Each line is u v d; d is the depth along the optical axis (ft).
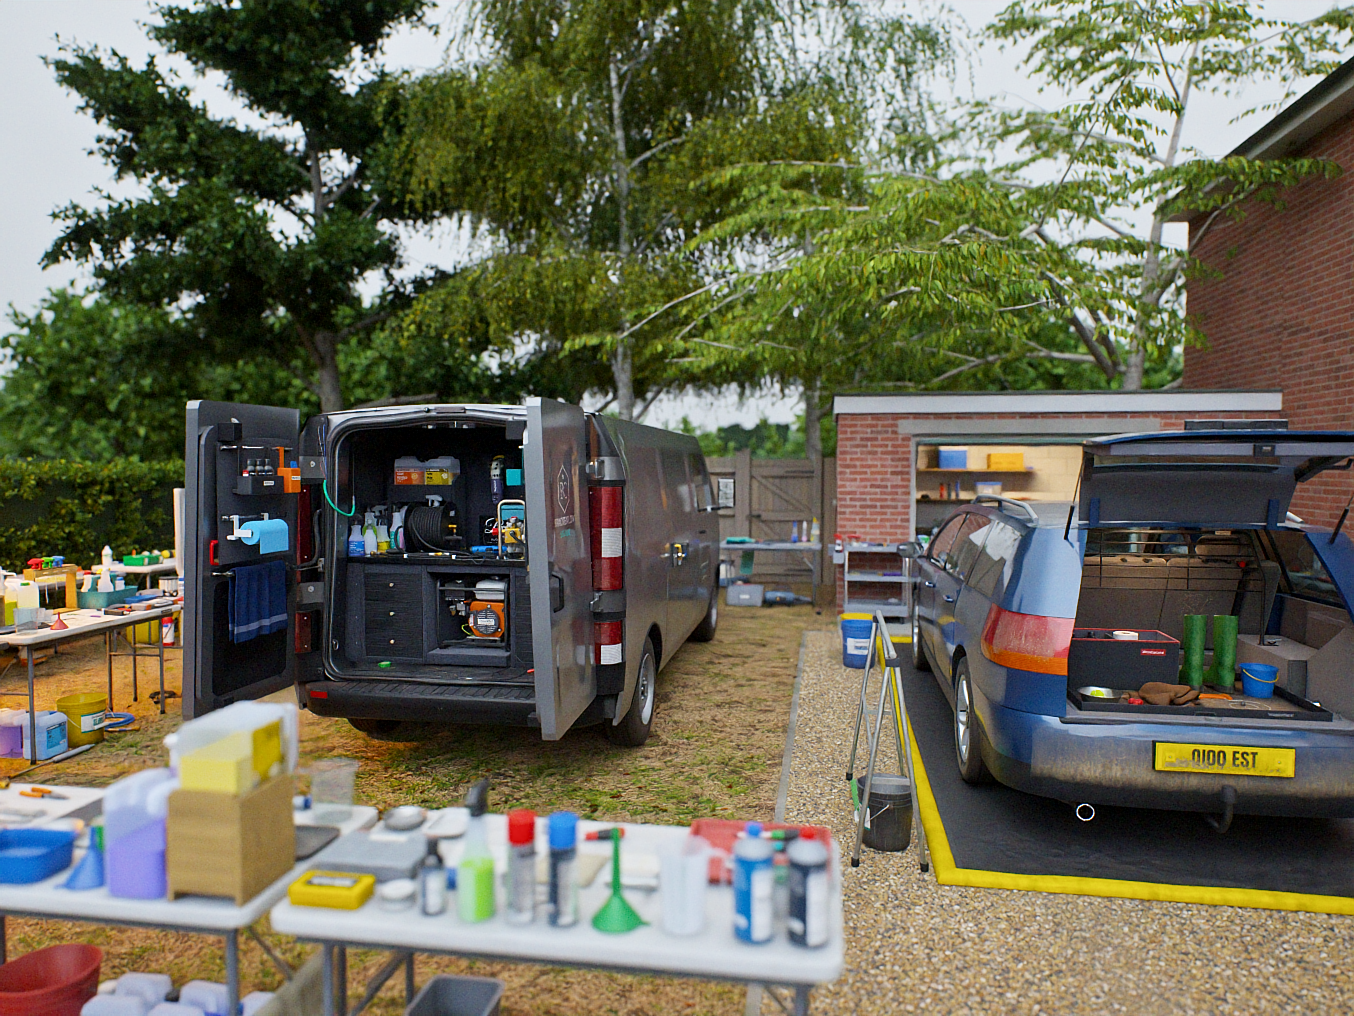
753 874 5.947
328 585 16.253
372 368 128.750
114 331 110.188
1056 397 31.936
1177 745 12.277
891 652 12.419
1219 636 14.202
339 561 16.671
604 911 6.216
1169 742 12.302
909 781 12.520
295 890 6.489
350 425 16.139
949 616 17.665
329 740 18.407
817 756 17.463
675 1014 9.269
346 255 47.121
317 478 16.325
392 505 18.403
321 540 16.341
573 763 16.809
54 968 8.866
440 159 42.831
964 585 16.834
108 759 17.193
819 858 5.901
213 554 13.319
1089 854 13.068
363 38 53.149
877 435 33.137
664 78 46.387
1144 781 12.469
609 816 14.458
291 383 128.858
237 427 13.491
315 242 46.416
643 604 17.099
